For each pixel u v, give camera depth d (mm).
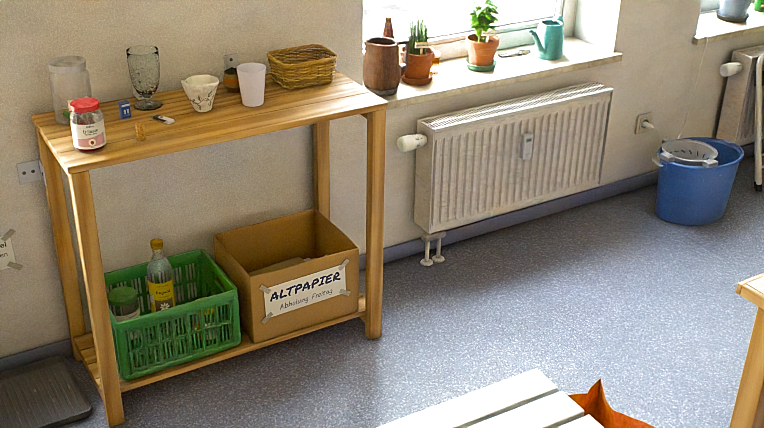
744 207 3884
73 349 2884
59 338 2887
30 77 2518
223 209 3001
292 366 2894
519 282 3343
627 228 3707
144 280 2870
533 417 1334
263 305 2795
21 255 2712
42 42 2497
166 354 2701
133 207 2834
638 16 3610
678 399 2788
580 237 3637
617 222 3749
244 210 3044
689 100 3972
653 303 3239
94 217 2347
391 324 3101
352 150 3169
